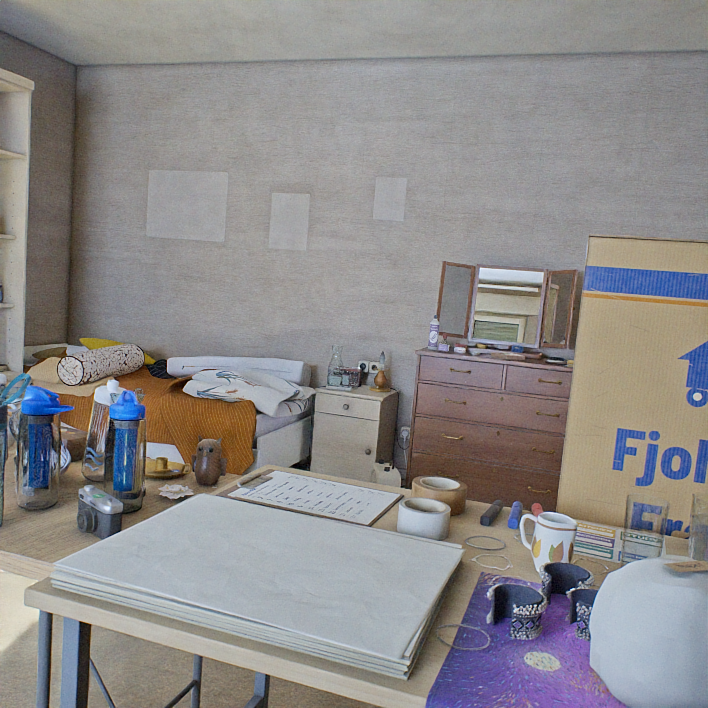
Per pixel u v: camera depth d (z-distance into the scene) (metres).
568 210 3.892
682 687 0.720
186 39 4.114
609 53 3.762
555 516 1.150
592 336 1.526
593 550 1.240
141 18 3.823
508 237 4.010
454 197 4.092
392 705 0.768
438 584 0.983
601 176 3.823
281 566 1.000
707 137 3.641
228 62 4.497
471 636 0.899
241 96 4.486
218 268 4.637
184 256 4.714
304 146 4.372
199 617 0.870
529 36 3.613
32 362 4.729
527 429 3.601
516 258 4.004
